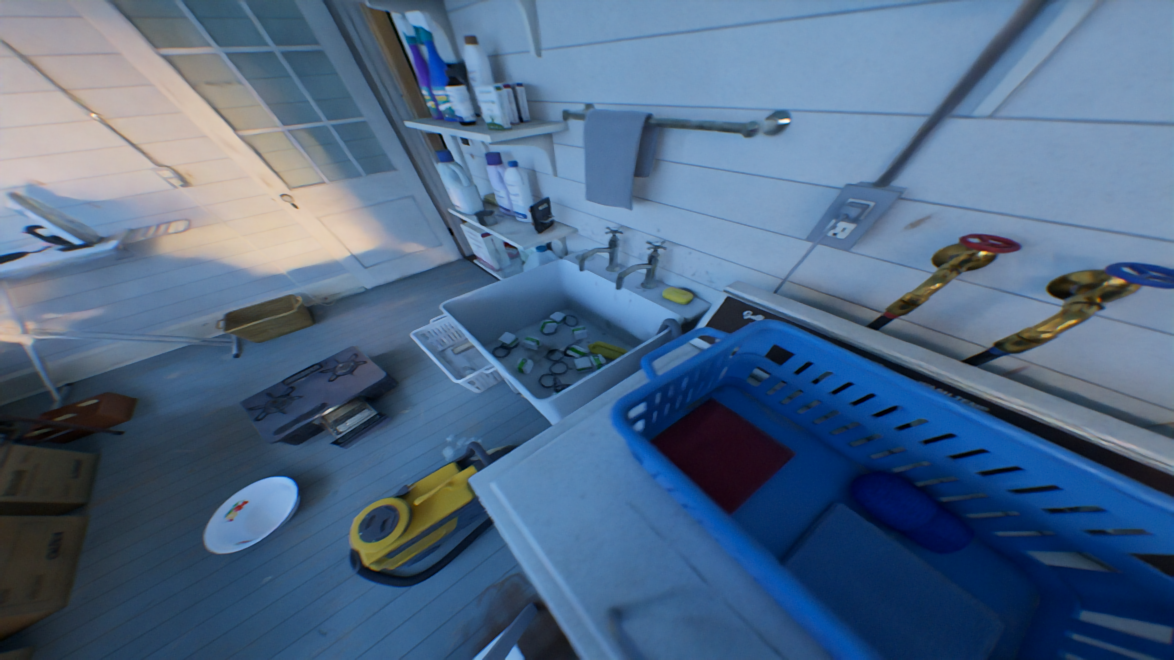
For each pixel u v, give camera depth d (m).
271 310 2.082
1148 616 0.261
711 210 0.658
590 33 0.597
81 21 1.124
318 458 1.345
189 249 1.708
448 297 2.259
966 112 0.347
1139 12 0.255
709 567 0.351
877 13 0.347
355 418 1.379
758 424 0.479
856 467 0.422
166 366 1.849
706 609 0.324
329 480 1.268
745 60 0.456
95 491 1.284
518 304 1.102
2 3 1.030
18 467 1.169
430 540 0.953
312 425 1.365
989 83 0.325
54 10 1.085
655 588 0.339
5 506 1.084
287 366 1.794
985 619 0.292
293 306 2.138
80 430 1.466
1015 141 0.336
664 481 0.339
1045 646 0.281
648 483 0.424
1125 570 0.271
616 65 0.601
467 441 1.369
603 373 0.699
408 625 0.920
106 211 1.453
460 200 1.181
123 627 0.951
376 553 0.817
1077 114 0.302
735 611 0.321
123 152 1.368
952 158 0.376
